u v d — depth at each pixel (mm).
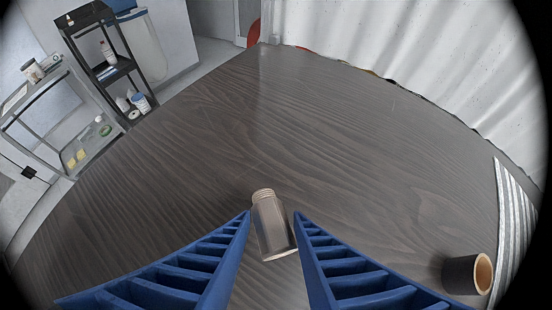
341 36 383
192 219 171
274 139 245
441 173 212
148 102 1278
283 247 91
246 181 203
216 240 77
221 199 187
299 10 386
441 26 222
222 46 2347
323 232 80
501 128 231
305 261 67
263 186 199
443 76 287
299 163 221
